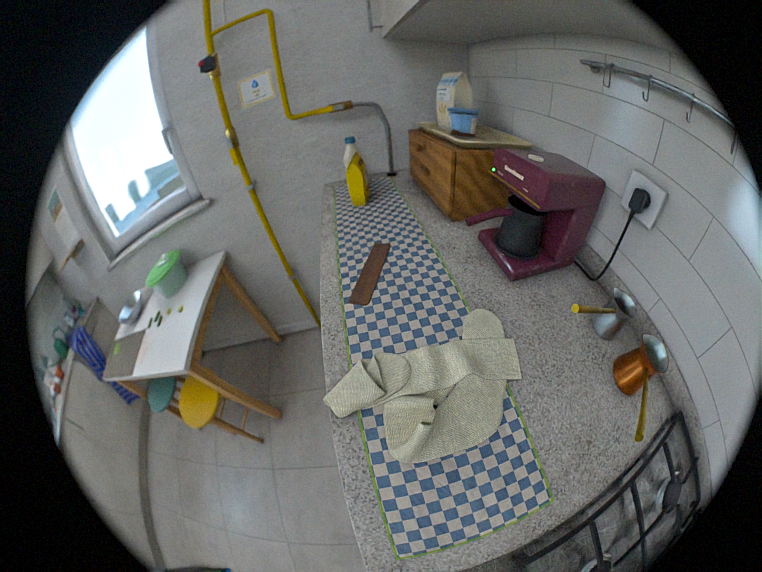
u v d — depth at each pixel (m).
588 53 0.157
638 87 0.114
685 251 0.164
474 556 0.136
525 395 0.278
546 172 0.257
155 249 0.697
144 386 0.950
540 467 0.204
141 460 0.587
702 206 0.103
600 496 0.142
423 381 0.299
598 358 0.291
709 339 0.116
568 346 0.316
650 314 0.265
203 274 0.766
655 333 0.249
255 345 1.380
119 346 0.511
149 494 0.448
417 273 0.448
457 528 0.169
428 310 0.389
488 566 0.119
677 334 0.195
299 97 0.536
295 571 0.441
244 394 0.806
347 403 0.274
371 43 0.440
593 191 0.280
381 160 0.809
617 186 0.281
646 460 0.134
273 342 1.393
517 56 0.333
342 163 0.778
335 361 0.338
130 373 0.432
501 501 0.185
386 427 0.266
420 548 0.154
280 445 0.953
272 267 1.044
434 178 0.560
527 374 0.298
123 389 0.676
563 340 0.325
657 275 0.238
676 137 0.100
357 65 0.499
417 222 0.568
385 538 0.166
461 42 0.449
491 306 0.386
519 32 0.252
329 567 0.495
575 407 0.249
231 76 0.374
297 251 1.023
